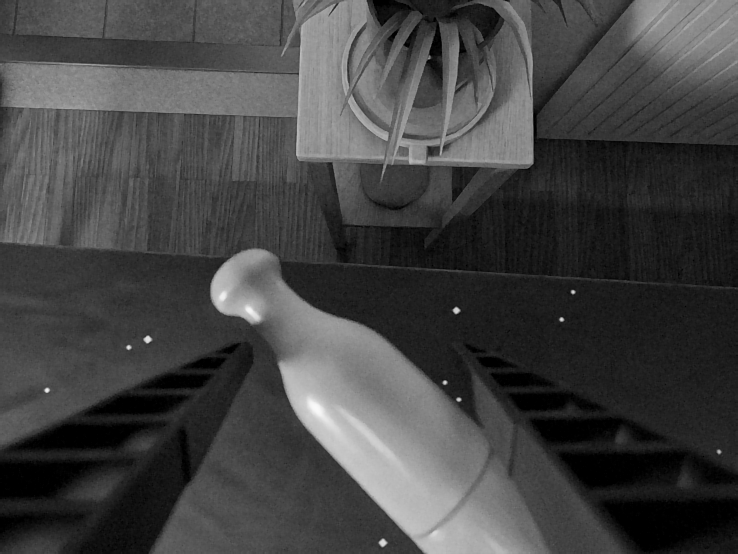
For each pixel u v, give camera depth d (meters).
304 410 0.101
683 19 0.601
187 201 1.089
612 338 0.380
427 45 0.323
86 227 1.073
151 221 1.080
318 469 0.359
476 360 0.107
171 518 0.351
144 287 0.369
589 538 0.053
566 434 0.078
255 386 0.364
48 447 0.070
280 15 1.148
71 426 0.073
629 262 1.115
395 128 0.369
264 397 0.364
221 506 0.354
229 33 1.138
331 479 0.359
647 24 0.609
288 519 0.355
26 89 1.102
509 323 0.378
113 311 0.366
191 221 1.084
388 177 0.859
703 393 0.378
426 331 0.374
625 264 1.113
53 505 0.052
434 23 0.345
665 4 0.573
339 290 0.375
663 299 0.385
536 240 1.111
